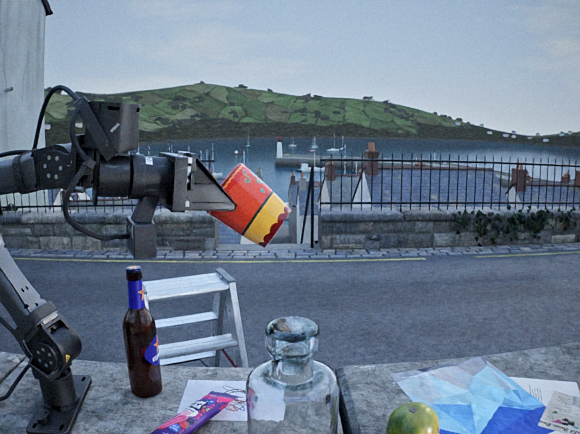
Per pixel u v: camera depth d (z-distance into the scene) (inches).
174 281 78.81
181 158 23.22
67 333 26.14
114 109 23.22
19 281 25.73
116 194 23.05
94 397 28.64
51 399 25.60
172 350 71.66
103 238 23.96
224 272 81.66
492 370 31.82
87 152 23.04
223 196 26.08
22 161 23.00
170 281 78.63
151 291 73.36
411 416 23.28
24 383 29.28
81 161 23.15
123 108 21.79
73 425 25.00
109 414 26.81
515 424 24.82
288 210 27.83
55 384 25.54
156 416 27.11
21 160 23.05
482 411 26.60
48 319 25.53
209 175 25.39
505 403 27.17
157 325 81.24
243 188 26.74
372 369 33.49
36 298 26.12
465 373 31.82
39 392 28.38
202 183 25.27
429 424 22.92
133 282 28.29
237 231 27.76
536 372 30.68
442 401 28.33
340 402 31.68
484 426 25.09
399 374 32.51
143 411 27.55
